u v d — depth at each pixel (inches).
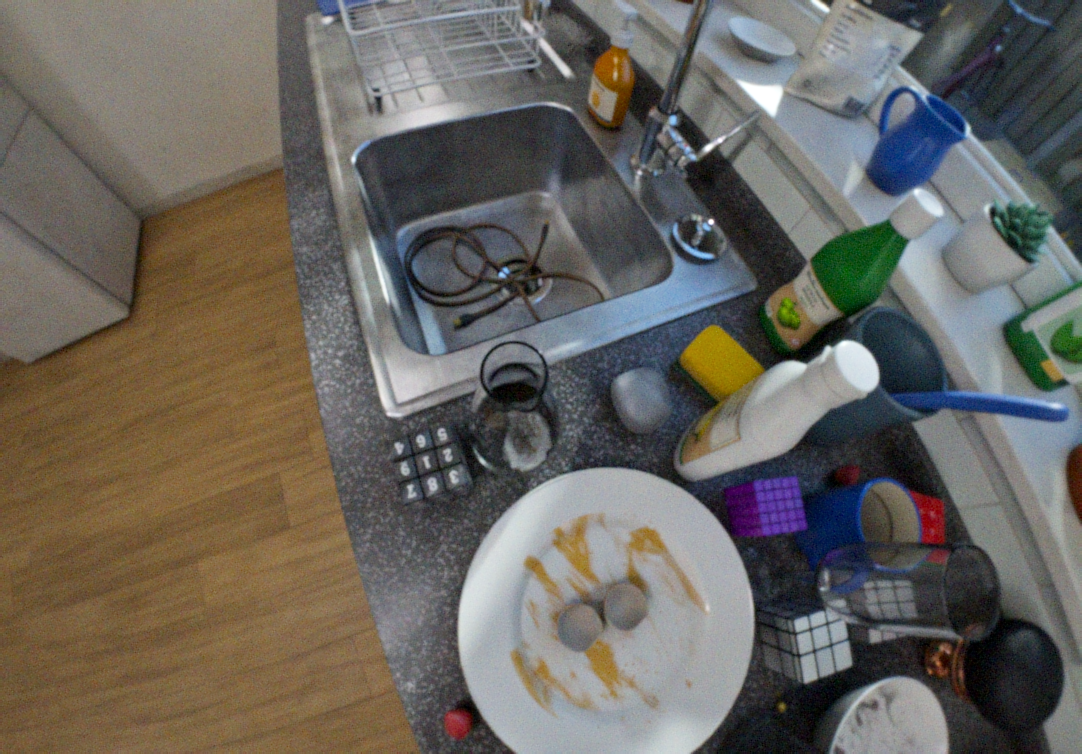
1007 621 10.11
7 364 47.73
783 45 18.26
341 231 18.15
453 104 22.54
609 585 13.31
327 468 47.98
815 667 10.80
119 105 43.47
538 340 16.79
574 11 26.55
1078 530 9.69
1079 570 9.12
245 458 47.33
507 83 24.21
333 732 36.83
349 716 37.72
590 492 13.91
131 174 52.97
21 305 38.90
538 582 13.18
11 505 40.08
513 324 25.59
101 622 37.13
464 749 11.13
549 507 13.61
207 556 42.30
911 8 11.70
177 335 52.77
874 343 14.49
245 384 51.00
